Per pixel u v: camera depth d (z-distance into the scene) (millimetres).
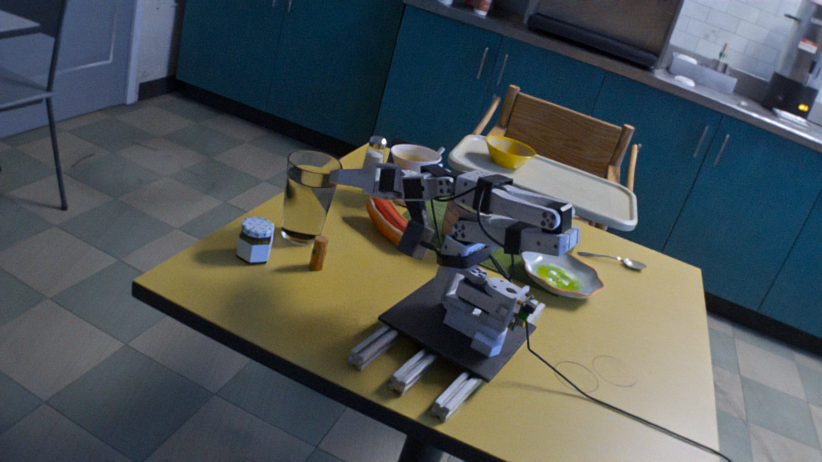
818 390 2414
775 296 2612
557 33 2641
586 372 846
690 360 937
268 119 3402
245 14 3164
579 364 859
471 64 2756
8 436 1321
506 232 734
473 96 2801
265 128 3424
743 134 2454
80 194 2343
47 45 2604
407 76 2875
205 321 748
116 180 2512
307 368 719
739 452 1947
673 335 993
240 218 980
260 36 3176
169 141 2972
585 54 2556
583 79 2612
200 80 3389
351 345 776
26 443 1323
